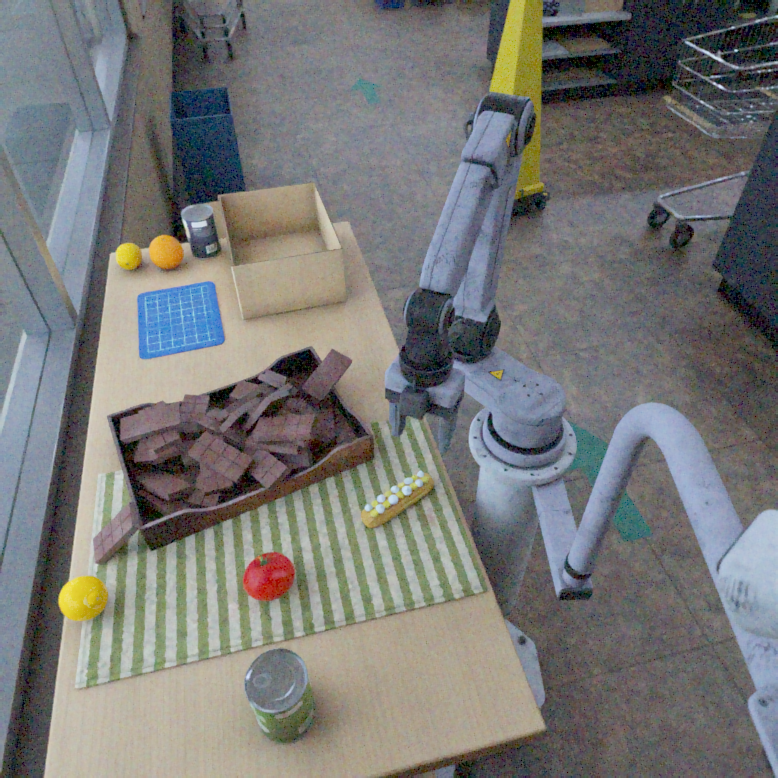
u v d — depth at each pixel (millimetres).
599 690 1655
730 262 2737
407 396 792
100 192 1969
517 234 3257
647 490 2106
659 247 3156
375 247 3183
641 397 2414
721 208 3423
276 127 4252
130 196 2182
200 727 807
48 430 1253
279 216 1596
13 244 1309
